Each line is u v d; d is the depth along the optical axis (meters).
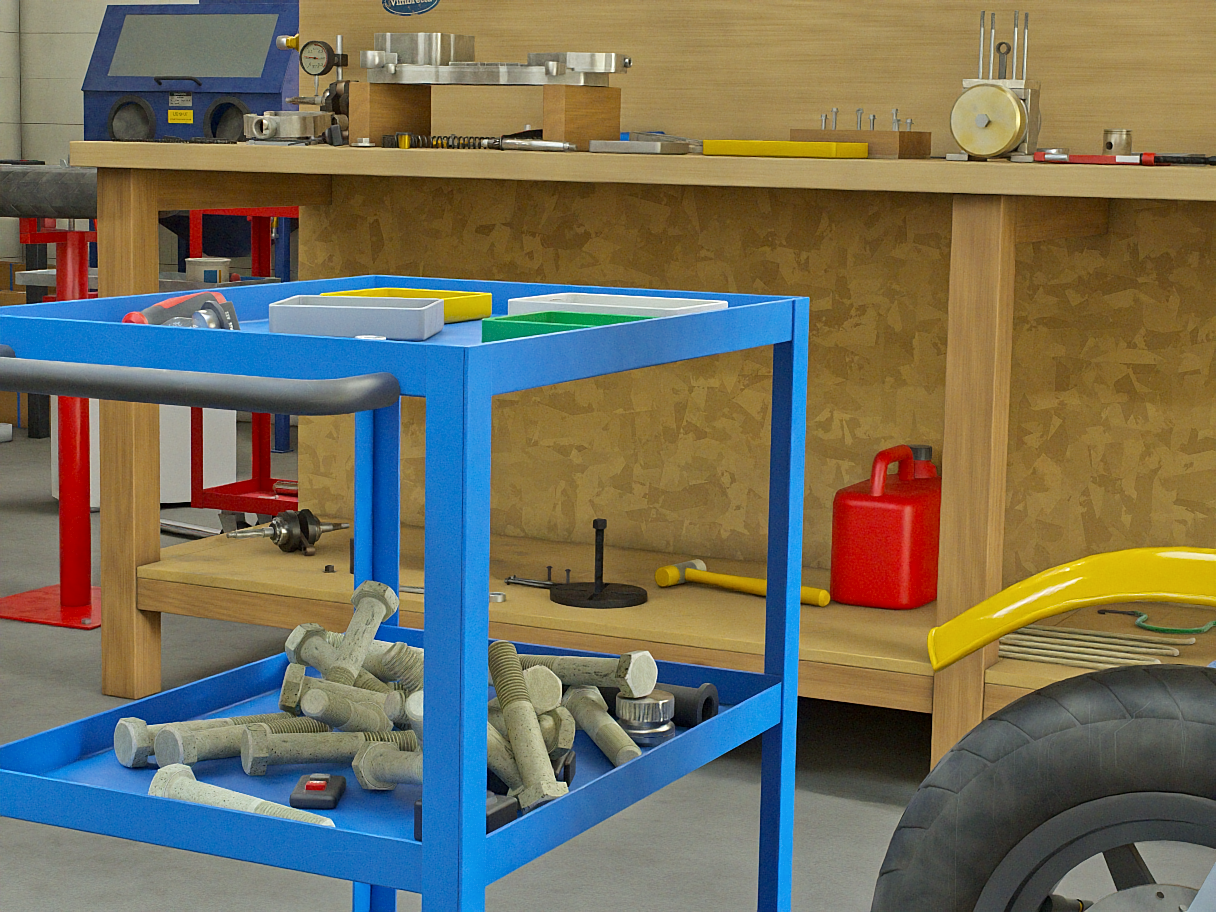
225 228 6.920
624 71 3.608
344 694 1.850
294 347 1.498
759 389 3.938
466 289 2.071
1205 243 3.584
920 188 3.118
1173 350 3.624
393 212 4.216
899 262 3.804
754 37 3.872
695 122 3.936
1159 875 3.031
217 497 4.949
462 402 1.444
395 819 1.650
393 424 2.124
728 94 3.904
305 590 3.677
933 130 3.755
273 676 2.015
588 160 3.331
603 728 1.824
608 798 1.672
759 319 1.851
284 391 1.406
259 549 3.996
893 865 1.575
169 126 6.815
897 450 3.644
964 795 1.542
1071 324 3.690
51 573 4.908
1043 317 3.709
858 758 3.573
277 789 1.719
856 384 3.861
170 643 4.270
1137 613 3.573
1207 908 1.428
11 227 7.714
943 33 3.730
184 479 5.769
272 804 1.596
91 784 1.723
